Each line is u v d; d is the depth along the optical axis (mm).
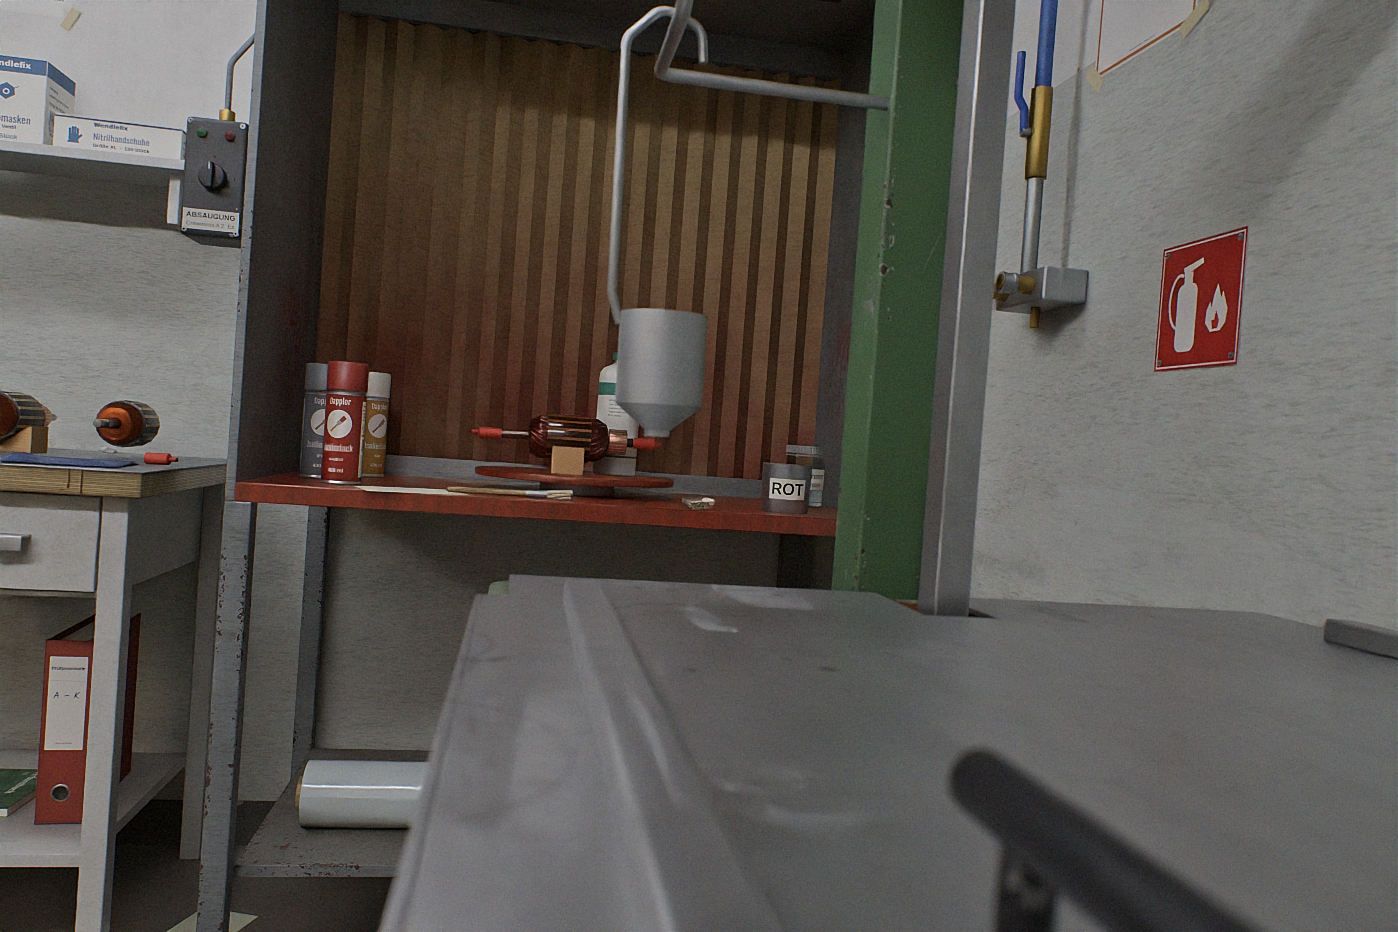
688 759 264
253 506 1620
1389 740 399
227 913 1638
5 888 2031
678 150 2265
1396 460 858
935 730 364
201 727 2214
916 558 772
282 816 1869
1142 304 1228
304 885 2135
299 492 1619
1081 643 571
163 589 2269
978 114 660
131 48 2227
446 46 2193
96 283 2229
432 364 2190
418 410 2212
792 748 329
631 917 205
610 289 659
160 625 2270
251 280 1612
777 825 261
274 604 2308
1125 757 347
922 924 211
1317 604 931
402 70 2170
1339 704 459
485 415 2214
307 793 1786
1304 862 262
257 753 2311
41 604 2229
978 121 660
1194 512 1108
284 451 1919
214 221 1586
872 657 488
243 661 1626
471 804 260
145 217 2241
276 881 2145
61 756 1806
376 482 1852
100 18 2216
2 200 2194
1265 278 1025
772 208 2309
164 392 2258
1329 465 928
